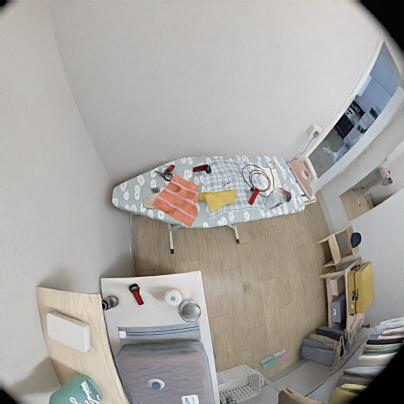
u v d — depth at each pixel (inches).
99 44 12.29
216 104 24.69
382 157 29.42
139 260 55.49
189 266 56.02
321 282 53.24
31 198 11.13
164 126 27.93
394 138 20.04
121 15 9.43
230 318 47.64
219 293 52.03
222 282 53.95
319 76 17.00
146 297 23.37
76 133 20.87
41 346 6.01
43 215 12.90
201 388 12.07
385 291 20.35
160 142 31.52
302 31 10.14
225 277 54.84
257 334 44.14
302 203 31.08
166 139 31.02
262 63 17.20
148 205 28.00
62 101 15.44
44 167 13.40
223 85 21.27
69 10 5.87
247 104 24.85
